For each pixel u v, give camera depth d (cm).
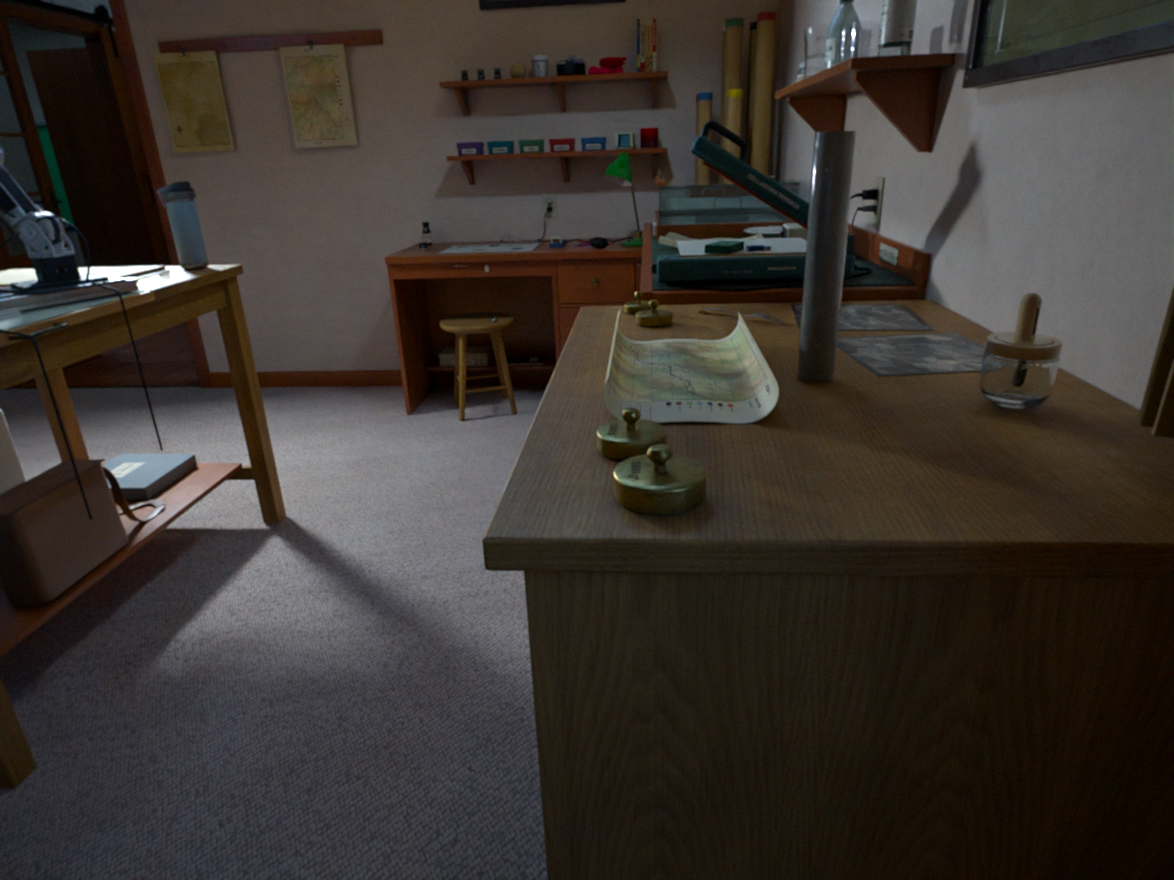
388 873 131.3
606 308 157.5
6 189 170.6
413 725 165.3
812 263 98.4
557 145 347.2
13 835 141.6
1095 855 73.6
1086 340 100.2
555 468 78.7
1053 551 60.9
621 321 145.0
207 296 221.7
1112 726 67.7
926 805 73.0
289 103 359.8
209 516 267.5
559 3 335.5
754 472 75.9
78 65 552.1
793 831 75.7
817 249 97.3
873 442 82.3
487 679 178.9
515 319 391.2
